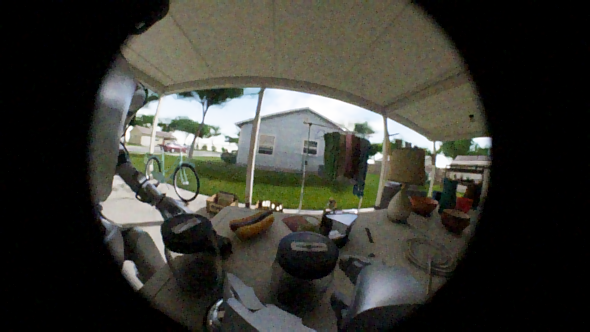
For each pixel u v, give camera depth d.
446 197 0.267
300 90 1.985
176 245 0.069
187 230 0.096
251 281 0.128
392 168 0.379
